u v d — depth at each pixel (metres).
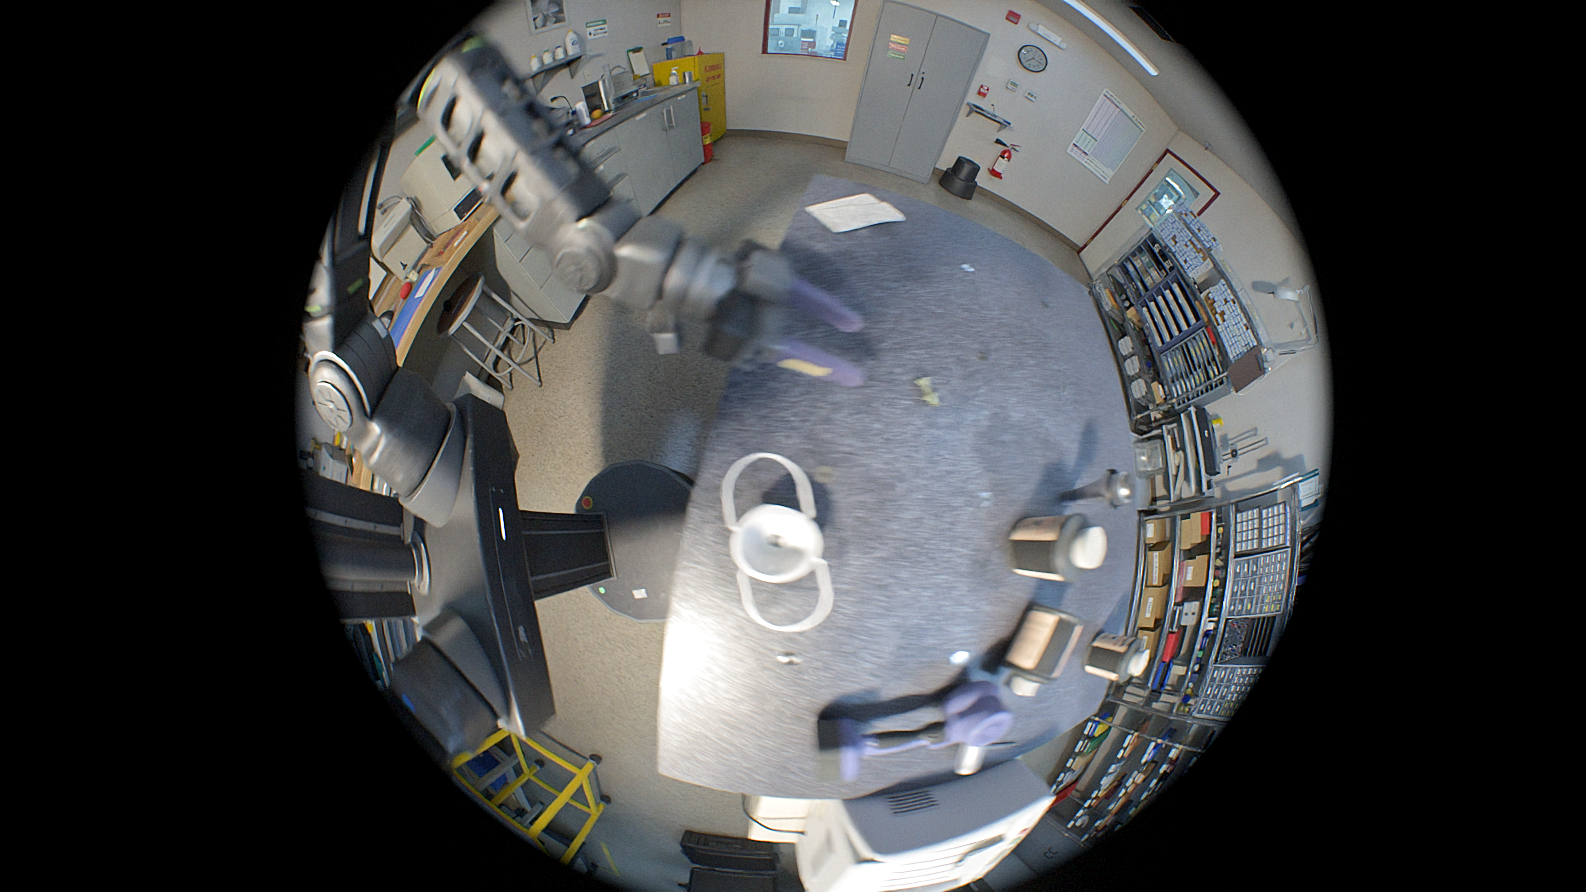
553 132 0.085
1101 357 0.499
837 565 0.296
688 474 1.127
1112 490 0.248
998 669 0.253
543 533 0.473
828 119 2.079
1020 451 0.373
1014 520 0.335
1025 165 1.900
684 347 1.322
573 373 1.198
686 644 0.240
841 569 0.295
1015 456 0.369
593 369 1.221
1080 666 0.243
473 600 0.117
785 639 0.258
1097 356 0.495
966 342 0.427
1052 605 0.291
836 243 0.469
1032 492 0.352
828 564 0.295
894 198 0.564
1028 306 0.496
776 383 0.361
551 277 0.948
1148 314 1.278
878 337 0.405
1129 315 1.475
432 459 0.123
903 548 0.310
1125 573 0.313
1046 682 0.173
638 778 0.456
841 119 2.058
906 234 0.510
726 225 1.670
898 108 1.582
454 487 0.148
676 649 0.235
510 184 0.080
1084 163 1.470
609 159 0.939
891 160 2.129
